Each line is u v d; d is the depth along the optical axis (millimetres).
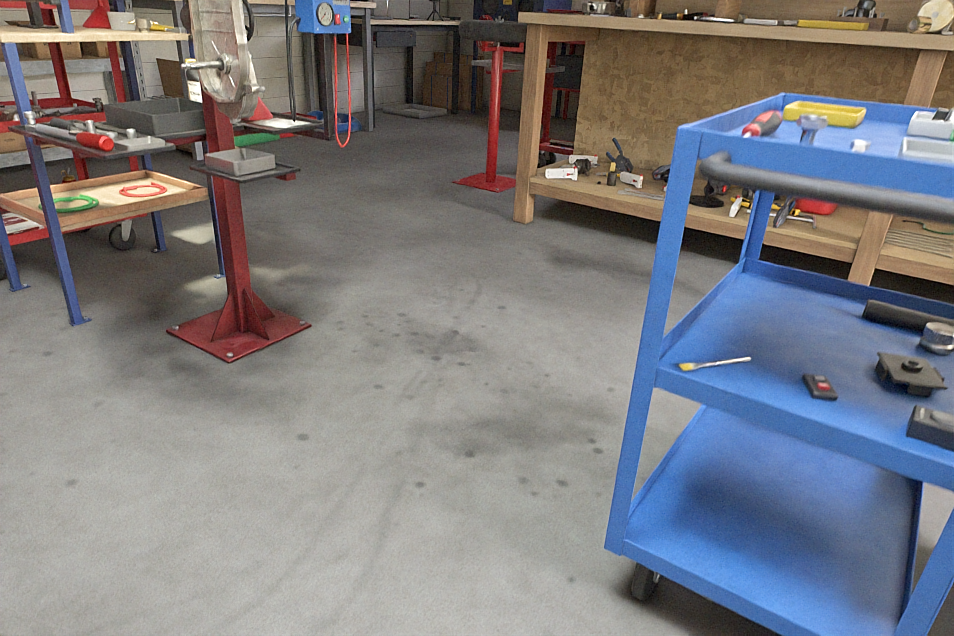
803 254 2847
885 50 2535
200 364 1778
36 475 1348
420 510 1306
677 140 775
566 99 5931
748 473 1246
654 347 885
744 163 743
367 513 1292
